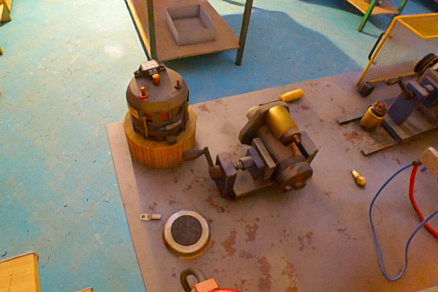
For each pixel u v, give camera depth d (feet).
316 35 8.995
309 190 2.177
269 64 7.751
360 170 2.333
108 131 2.360
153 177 2.135
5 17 8.115
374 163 2.392
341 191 2.193
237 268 1.783
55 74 6.850
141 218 1.924
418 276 1.813
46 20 8.359
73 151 5.522
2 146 5.436
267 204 2.078
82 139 5.717
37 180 5.062
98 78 6.863
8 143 5.493
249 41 8.367
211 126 2.485
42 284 4.015
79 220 4.693
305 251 1.882
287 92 2.711
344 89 2.968
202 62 7.544
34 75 6.779
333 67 7.981
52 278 4.085
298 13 9.829
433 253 1.921
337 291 1.730
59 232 4.530
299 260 1.841
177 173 2.174
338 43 8.841
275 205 2.078
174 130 1.984
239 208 2.042
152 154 2.037
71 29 8.115
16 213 4.639
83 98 6.416
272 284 1.736
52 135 5.712
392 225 2.042
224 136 2.430
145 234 1.868
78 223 4.660
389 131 2.579
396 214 2.102
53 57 7.256
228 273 1.760
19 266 1.480
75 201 4.894
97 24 8.357
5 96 6.275
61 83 6.667
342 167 2.336
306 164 1.895
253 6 9.812
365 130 2.615
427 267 1.855
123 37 8.006
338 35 9.164
